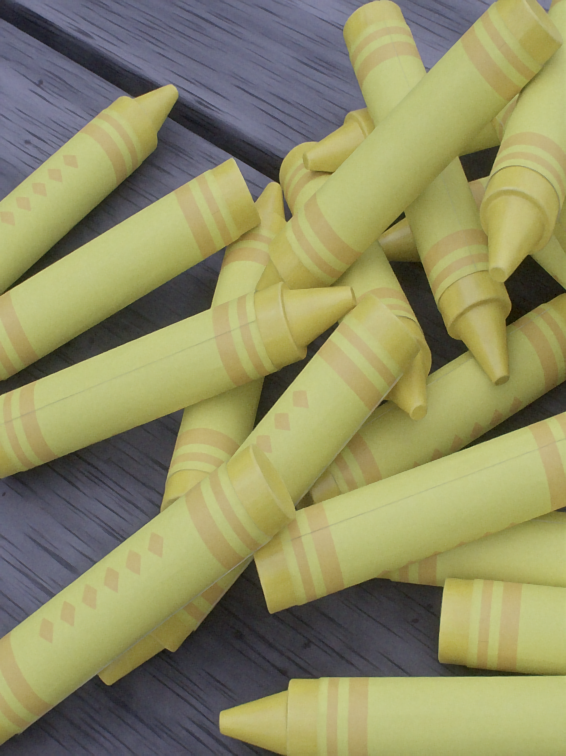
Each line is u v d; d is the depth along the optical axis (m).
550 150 0.327
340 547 0.320
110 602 0.314
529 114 0.333
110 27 0.464
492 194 0.322
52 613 0.319
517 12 0.332
